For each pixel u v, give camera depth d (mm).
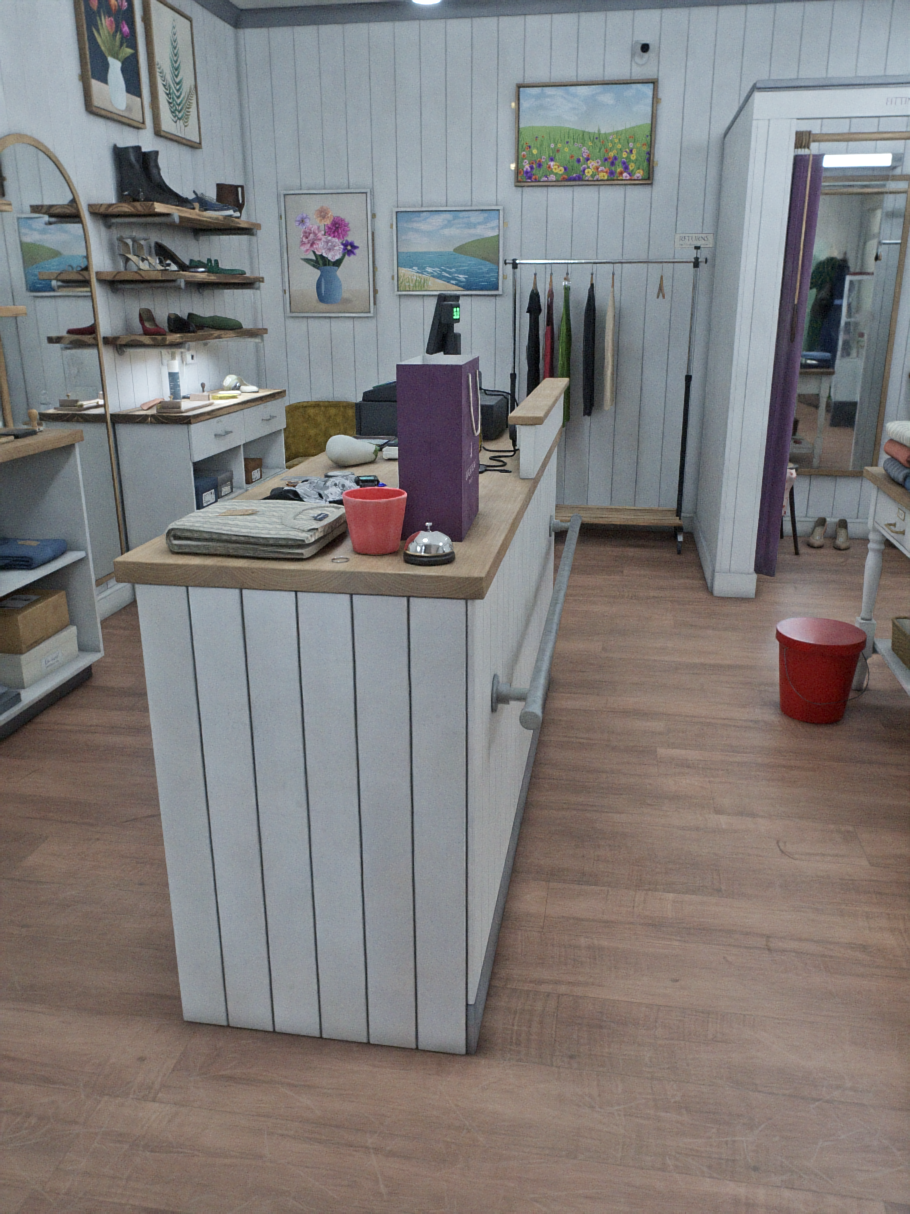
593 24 4970
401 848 1648
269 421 5037
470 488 1761
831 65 4854
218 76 5076
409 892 1673
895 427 2959
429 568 1508
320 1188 1502
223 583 1543
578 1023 1842
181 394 4829
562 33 5005
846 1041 1796
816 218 4011
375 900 1690
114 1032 1822
